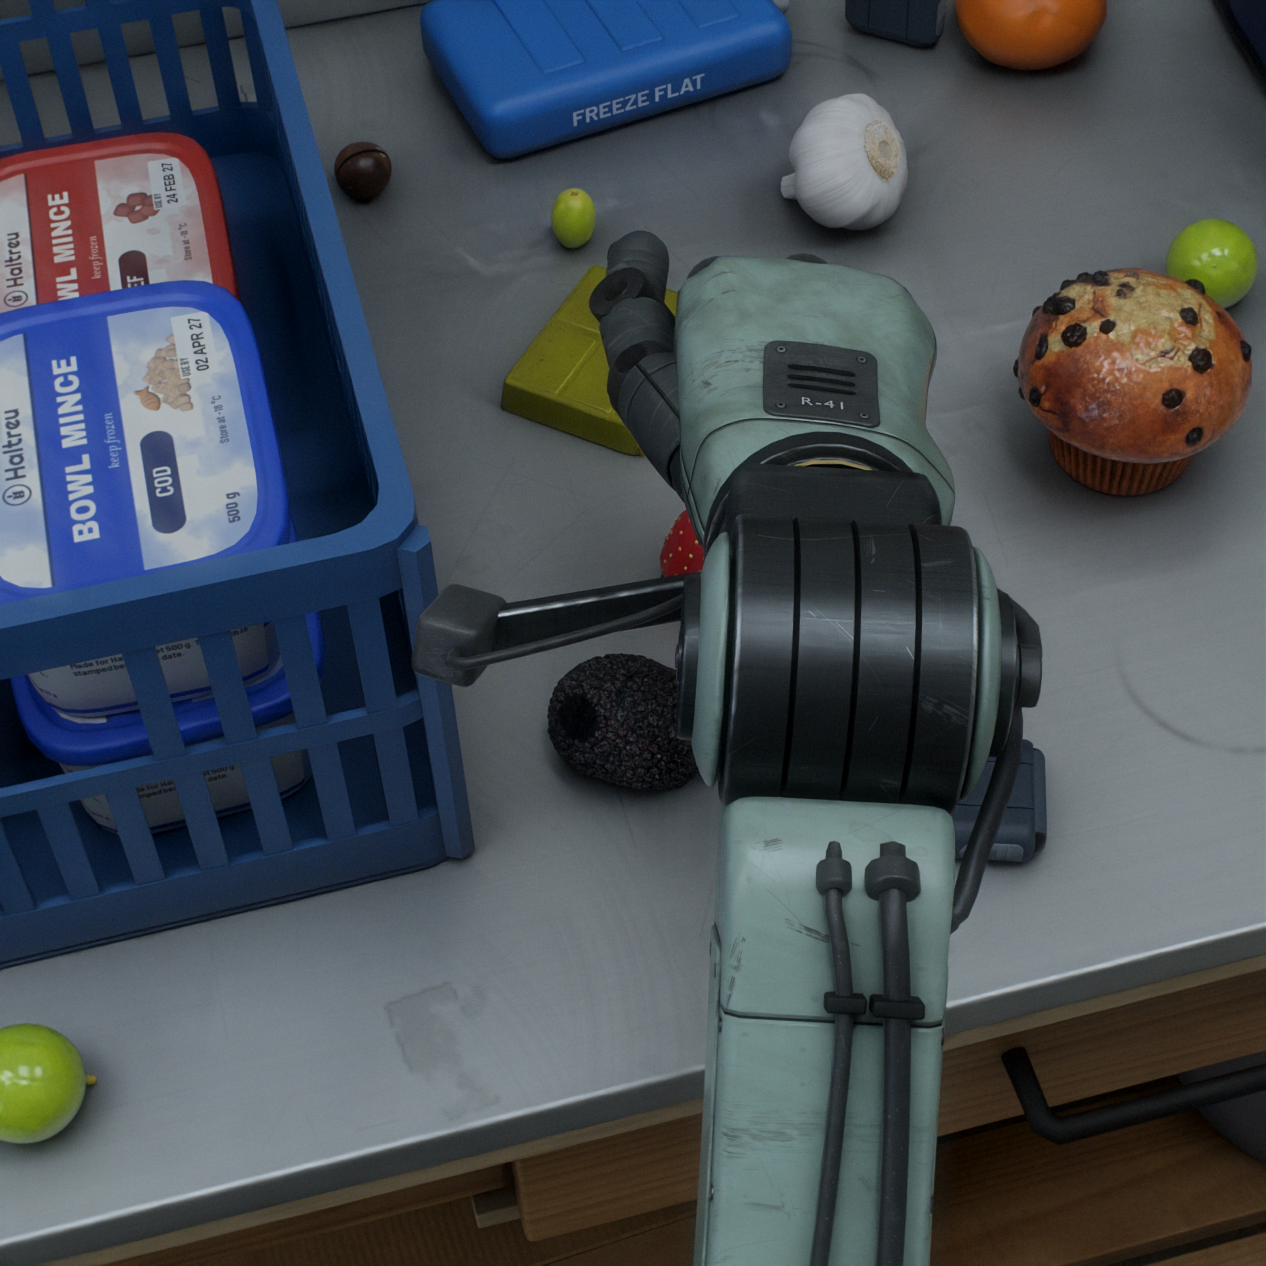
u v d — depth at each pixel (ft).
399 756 2.529
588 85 3.438
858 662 1.780
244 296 3.293
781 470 2.060
